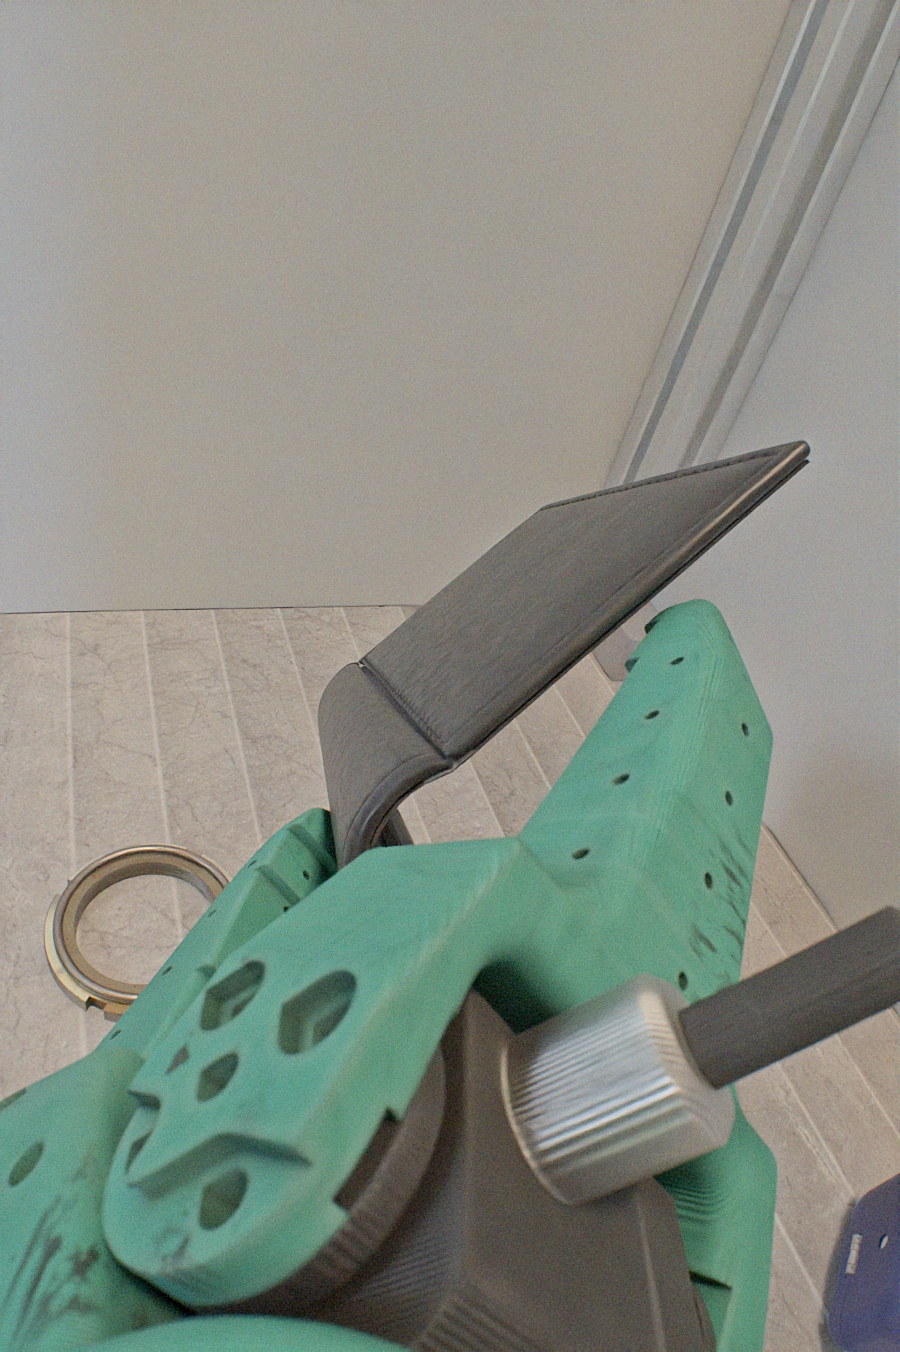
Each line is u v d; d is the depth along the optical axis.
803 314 0.399
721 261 0.403
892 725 0.367
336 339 0.379
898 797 0.365
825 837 0.405
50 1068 0.260
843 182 0.367
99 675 0.400
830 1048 0.345
